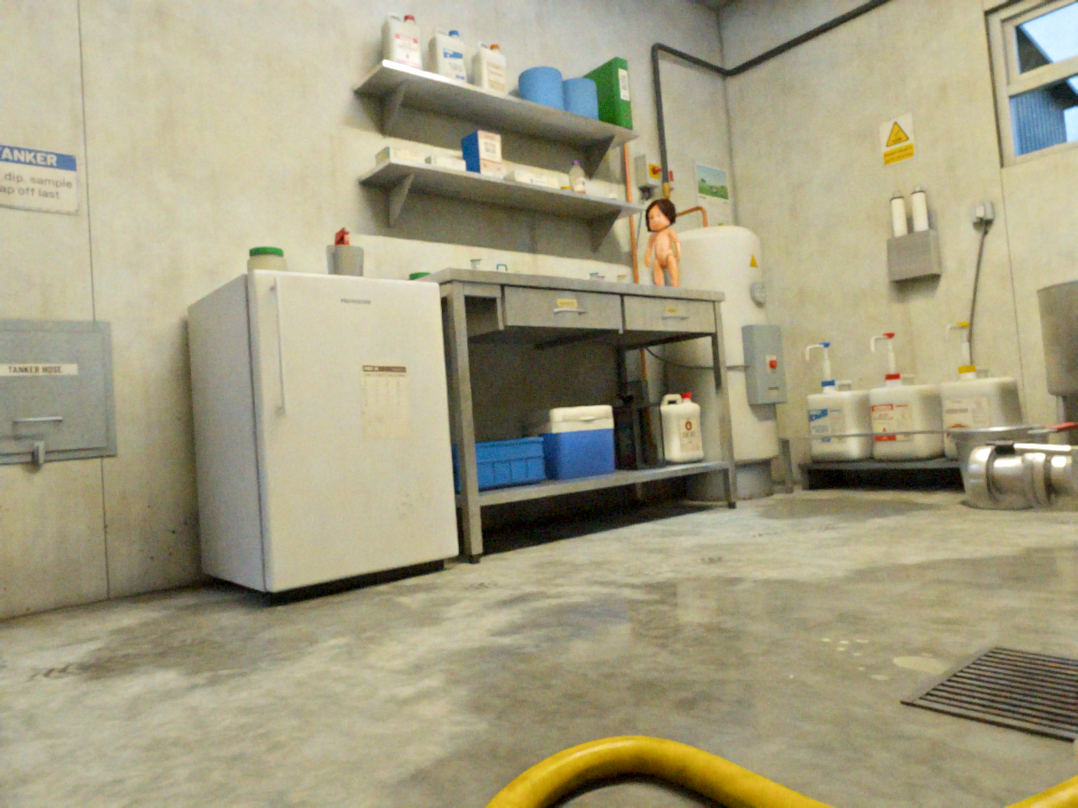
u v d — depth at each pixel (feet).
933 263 11.216
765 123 13.609
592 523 9.935
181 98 7.914
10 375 6.733
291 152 8.641
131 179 7.541
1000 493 3.422
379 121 9.413
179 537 7.550
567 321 8.569
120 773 3.135
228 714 3.746
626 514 10.618
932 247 11.241
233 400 6.685
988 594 4.876
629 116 11.217
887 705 3.222
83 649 5.288
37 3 7.142
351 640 4.976
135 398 7.401
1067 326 8.753
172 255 7.729
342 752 3.177
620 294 9.201
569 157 11.474
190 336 7.606
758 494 11.283
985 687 3.308
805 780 2.628
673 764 2.634
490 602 5.775
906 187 11.753
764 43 13.573
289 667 4.471
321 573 6.394
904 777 2.594
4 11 6.967
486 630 4.964
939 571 5.632
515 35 10.980
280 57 8.651
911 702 3.190
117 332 7.348
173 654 4.969
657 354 12.386
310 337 6.507
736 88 14.050
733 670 3.816
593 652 4.302
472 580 6.700
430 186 9.497
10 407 6.713
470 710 3.547
